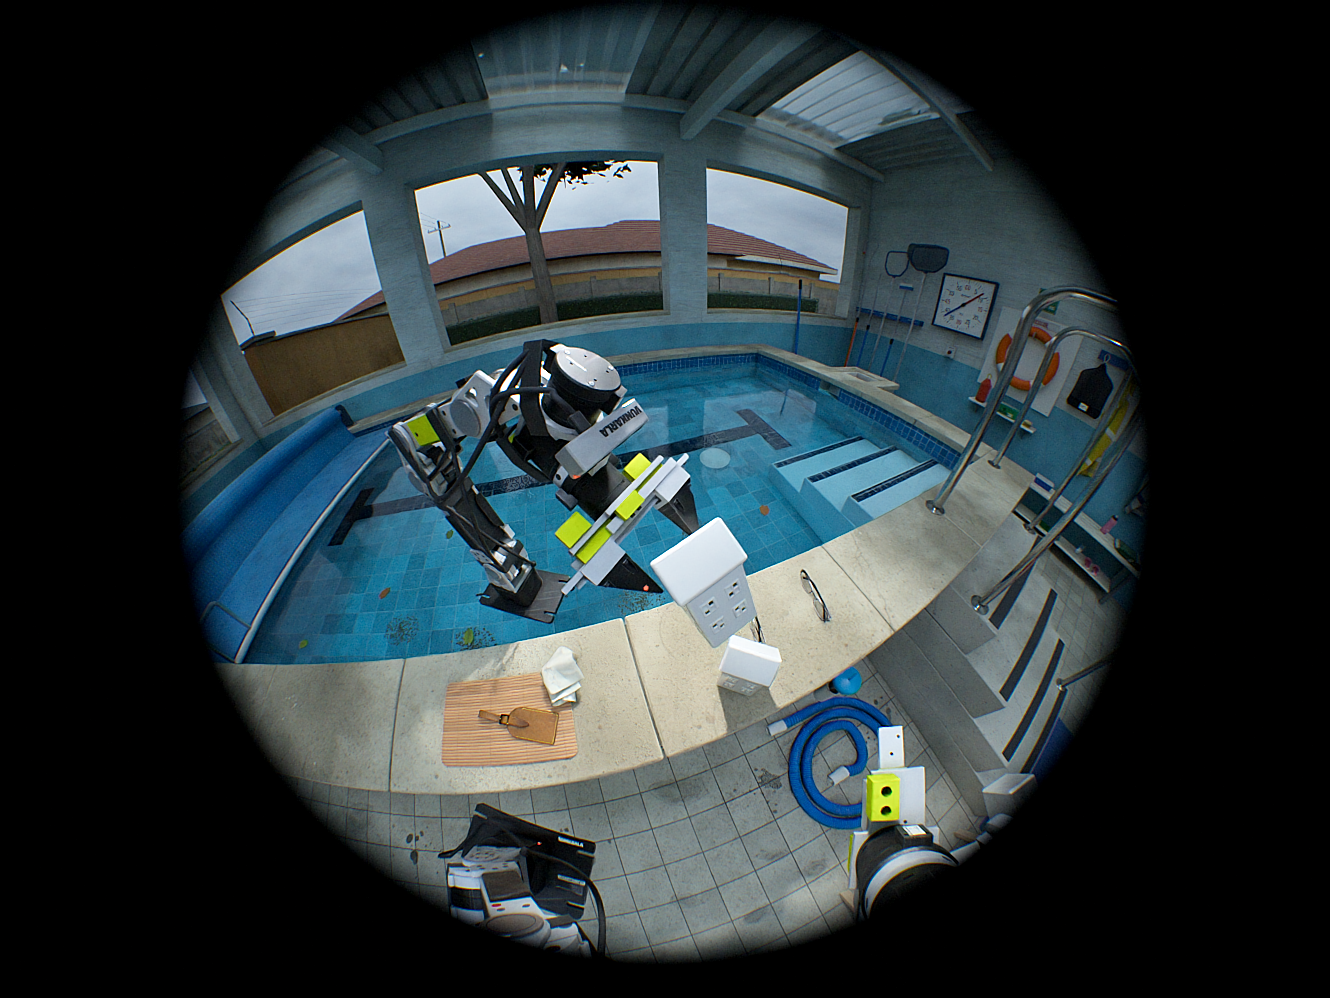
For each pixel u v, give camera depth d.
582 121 1.218
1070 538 1.136
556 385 0.210
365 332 3.248
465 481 0.417
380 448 1.568
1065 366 0.998
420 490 0.364
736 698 0.414
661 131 1.407
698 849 0.545
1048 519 1.352
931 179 1.355
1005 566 0.665
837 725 0.831
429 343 1.893
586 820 0.631
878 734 0.143
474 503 0.434
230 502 0.609
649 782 0.763
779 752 0.816
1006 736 0.404
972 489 0.803
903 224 1.915
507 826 0.224
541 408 0.231
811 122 1.261
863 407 1.722
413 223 1.308
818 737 0.809
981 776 0.403
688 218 1.964
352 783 0.197
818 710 0.903
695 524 0.311
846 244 2.580
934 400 2.405
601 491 0.261
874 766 0.678
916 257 1.821
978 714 0.496
